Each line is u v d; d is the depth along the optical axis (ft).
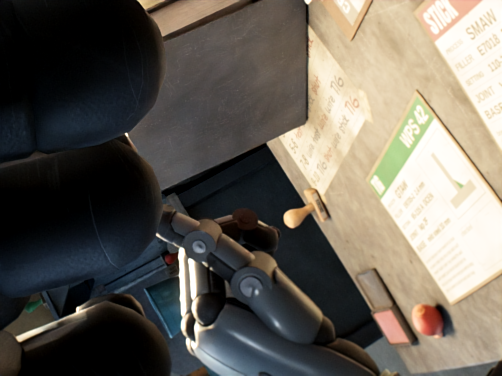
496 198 2.321
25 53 0.191
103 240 0.237
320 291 6.473
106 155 0.247
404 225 3.168
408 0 2.349
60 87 0.191
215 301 1.228
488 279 2.598
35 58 0.190
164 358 0.261
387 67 2.706
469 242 2.635
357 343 6.088
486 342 2.835
